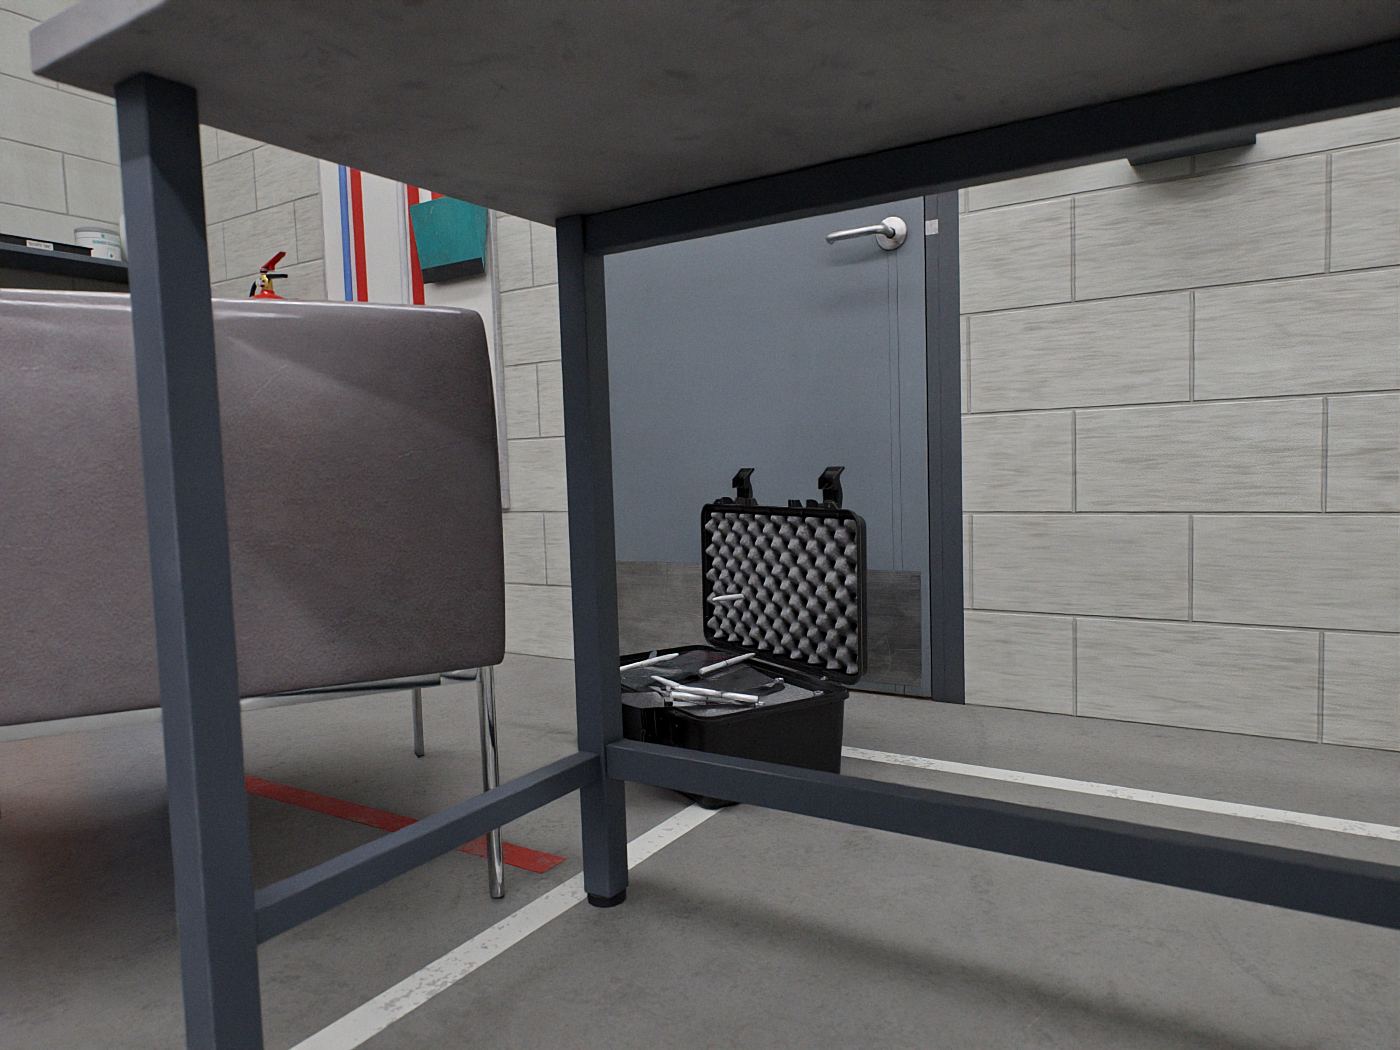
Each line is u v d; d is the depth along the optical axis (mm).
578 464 1086
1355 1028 841
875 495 2035
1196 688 1728
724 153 868
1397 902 701
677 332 2275
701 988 940
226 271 3250
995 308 1867
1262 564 1656
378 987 961
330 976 985
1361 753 1579
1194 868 774
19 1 2975
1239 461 1662
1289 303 1604
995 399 1882
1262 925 1026
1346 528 1586
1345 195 1551
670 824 1367
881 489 2026
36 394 907
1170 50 674
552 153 852
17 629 909
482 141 815
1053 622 1855
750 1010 899
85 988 977
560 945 1033
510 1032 877
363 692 1083
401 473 1052
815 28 621
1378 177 1526
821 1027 869
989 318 1875
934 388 1946
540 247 2485
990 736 1741
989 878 1161
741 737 1421
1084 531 1811
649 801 1464
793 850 1263
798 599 1677
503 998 933
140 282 673
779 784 981
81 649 933
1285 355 1613
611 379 2394
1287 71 697
